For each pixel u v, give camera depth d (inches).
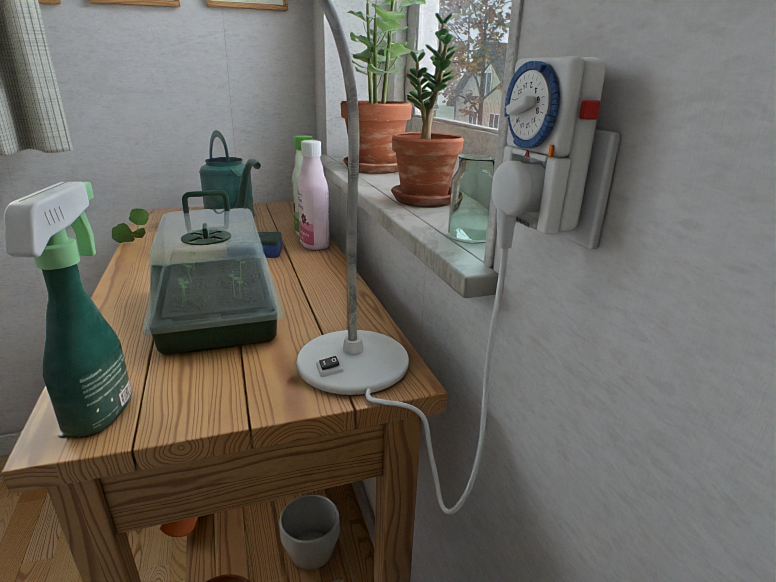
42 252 15.33
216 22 45.15
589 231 13.95
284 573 42.74
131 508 19.28
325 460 21.52
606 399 14.51
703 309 11.12
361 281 31.67
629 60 12.30
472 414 23.37
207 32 45.24
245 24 45.98
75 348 16.37
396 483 22.99
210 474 19.85
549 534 18.13
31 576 41.35
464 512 25.51
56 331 16.15
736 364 10.48
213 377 21.21
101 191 47.68
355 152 18.44
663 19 11.21
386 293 34.43
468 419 23.85
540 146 13.39
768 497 10.05
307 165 35.03
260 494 21.11
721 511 11.16
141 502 19.32
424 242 22.98
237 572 34.38
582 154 13.02
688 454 11.90
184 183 49.89
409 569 26.00
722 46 9.96
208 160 43.03
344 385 20.15
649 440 13.07
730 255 10.35
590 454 15.46
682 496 12.19
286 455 20.71
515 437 19.78
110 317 26.14
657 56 11.50
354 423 20.08
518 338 18.79
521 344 18.64
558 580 17.86
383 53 38.26
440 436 27.61
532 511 19.12
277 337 24.65
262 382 21.00
